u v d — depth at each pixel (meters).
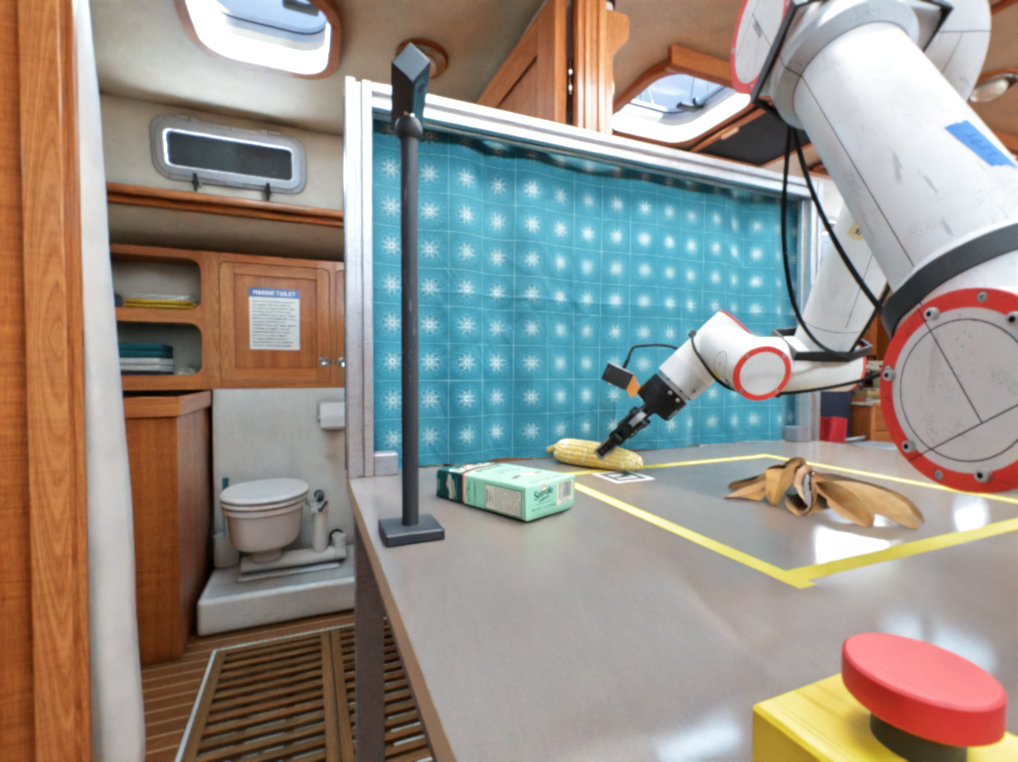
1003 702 0.139
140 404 1.521
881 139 0.361
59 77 0.742
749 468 0.867
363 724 0.786
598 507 0.617
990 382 0.260
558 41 1.132
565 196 0.998
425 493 0.688
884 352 3.976
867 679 0.151
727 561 0.442
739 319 1.196
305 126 1.888
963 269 0.284
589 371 1.041
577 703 0.252
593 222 1.031
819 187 1.196
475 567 0.428
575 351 1.019
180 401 1.568
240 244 2.154
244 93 1.680
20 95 0.726
